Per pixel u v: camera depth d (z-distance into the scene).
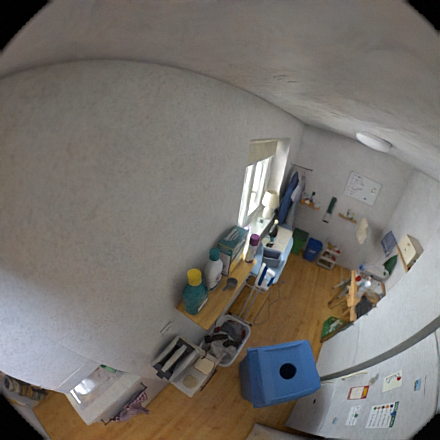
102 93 0.189
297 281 2.512
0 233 0.096
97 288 0.331
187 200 0.555
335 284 2.455
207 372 0.743
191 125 0.427
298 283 2.478
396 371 0.331
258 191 1.969
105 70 0.165
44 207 0.176
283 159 1.749
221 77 0.379
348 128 0.898
